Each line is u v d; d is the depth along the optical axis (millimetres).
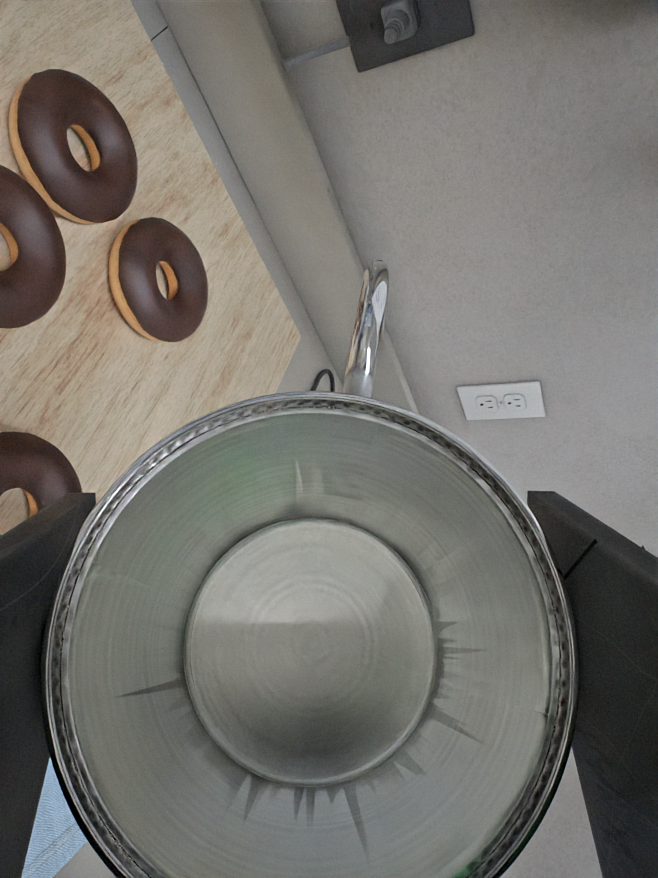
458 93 586
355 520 138
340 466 113
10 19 423
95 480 476
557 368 806
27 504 423
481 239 696
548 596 86
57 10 459
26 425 424
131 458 511
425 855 83
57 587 82
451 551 114
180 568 120
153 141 547
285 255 735
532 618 90
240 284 662
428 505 110
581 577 82
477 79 573
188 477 99
